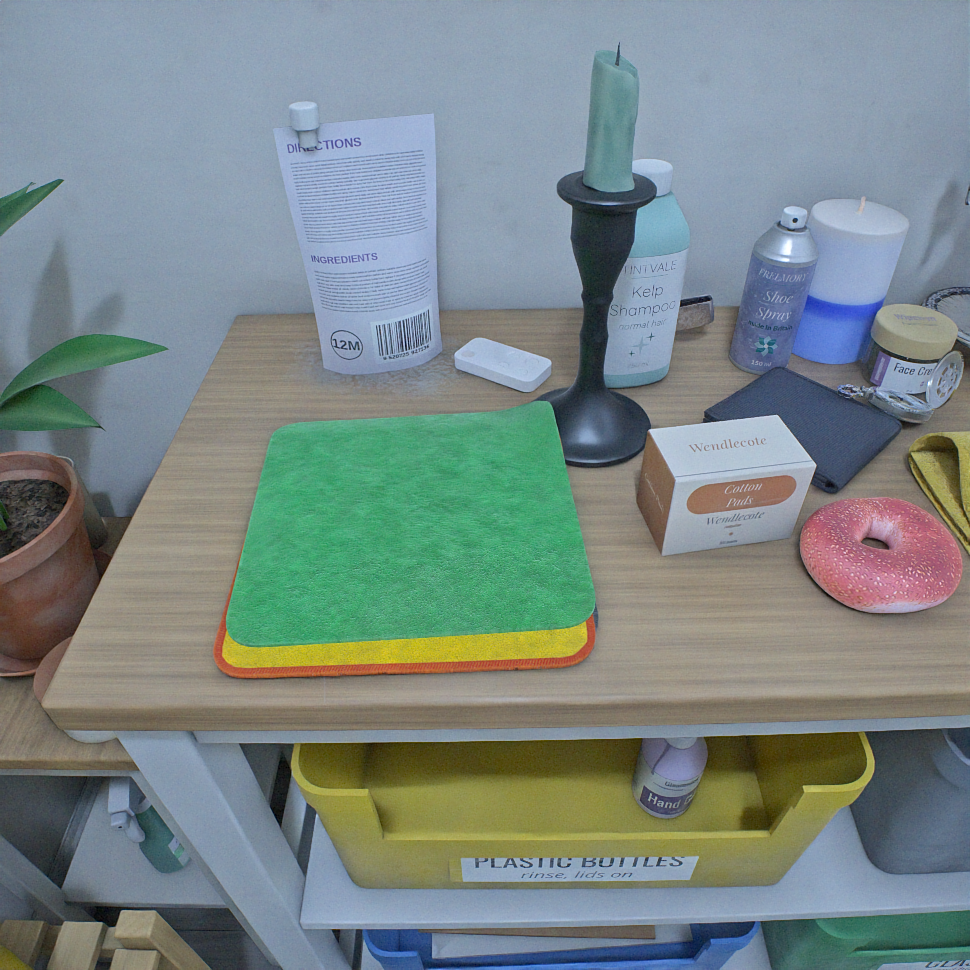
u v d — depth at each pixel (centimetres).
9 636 61.3
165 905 87.2
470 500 47.4
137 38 53.3
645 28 53.3
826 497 48.1
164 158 59.2
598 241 42.8
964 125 57.7
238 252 64.7
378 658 38.5
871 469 50.2
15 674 61.9
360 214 52.6
